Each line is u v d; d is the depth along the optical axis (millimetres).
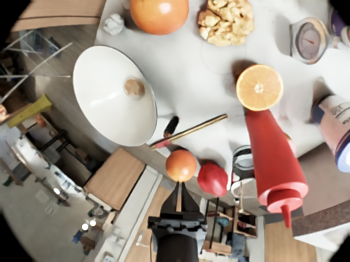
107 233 1128
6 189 1159
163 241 130
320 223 128
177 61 202
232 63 178
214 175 279
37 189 1616
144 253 1087
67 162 2333
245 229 1848
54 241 1311
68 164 2326
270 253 1339
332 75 123
